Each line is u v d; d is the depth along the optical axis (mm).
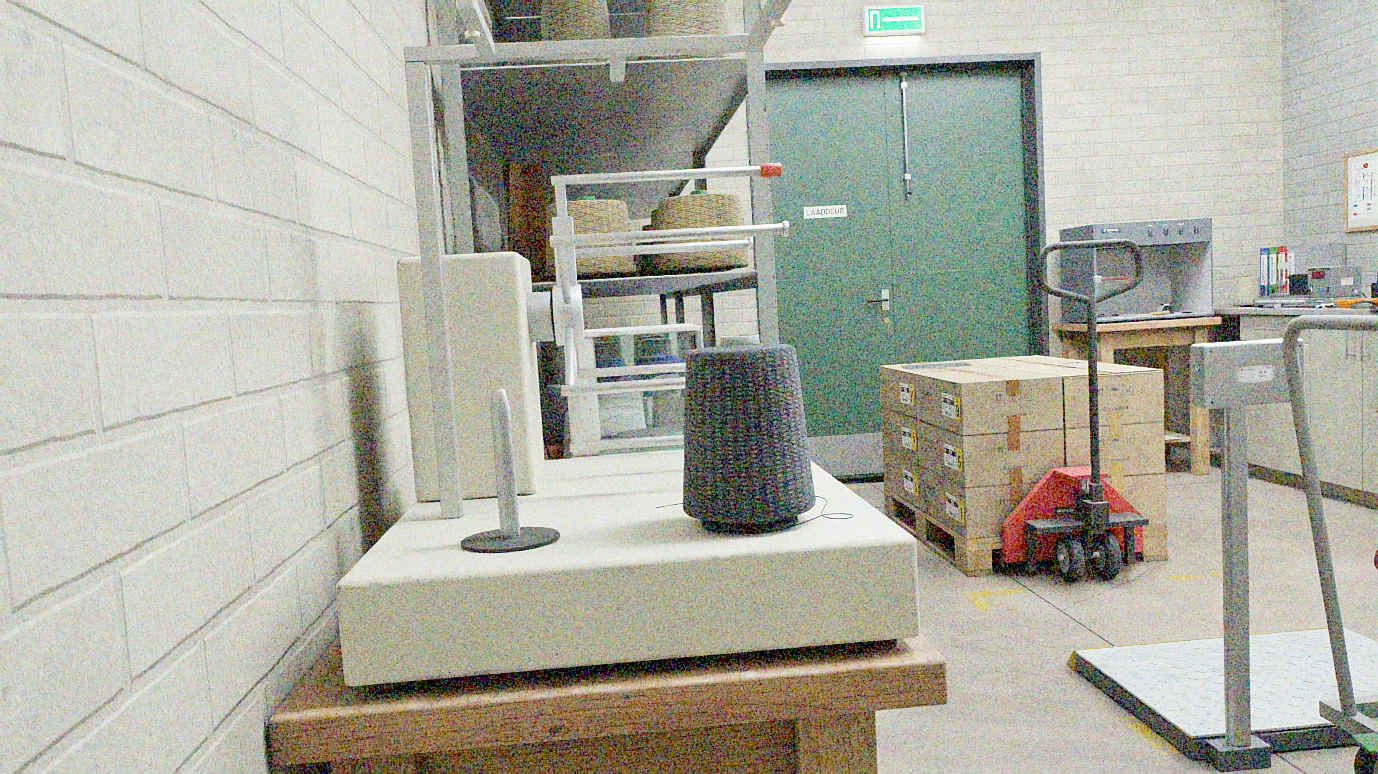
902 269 6199
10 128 529
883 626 891
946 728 2663
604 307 5912
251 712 811
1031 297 6250
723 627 879
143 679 634
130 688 617
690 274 2013
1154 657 2899
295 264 1007
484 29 952
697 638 878
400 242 1544
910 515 5085
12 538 507
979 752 2515
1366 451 4725
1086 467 3976
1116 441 4040
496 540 951
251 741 807
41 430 539
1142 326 5618
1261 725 2428
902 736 2631
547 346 4166
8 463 508
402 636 856
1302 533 4390
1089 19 6017
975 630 3405
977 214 6211
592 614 868
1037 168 6053
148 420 665
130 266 654
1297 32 5990
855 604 887
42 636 528
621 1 2998
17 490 514
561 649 868
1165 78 6084
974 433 3990
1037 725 2649
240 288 849
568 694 852
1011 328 6286
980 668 3065
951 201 6191
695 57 2052
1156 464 4063
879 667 873
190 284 747
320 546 1028
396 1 1643
